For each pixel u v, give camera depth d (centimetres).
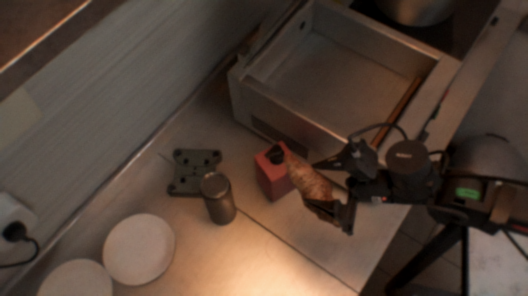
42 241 95.7
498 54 128.0
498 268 94.7
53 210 93.4
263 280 97.3
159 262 98.8
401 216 104.1
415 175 61.8
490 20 127.5
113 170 104.5
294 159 78.7
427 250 128.9
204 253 100.5
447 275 185.0
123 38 84.3
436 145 113.4
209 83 117.5
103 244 101.9
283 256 99.9
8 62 41.2
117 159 103.5
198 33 104.7
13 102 70.6
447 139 114.3
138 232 102.4
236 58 123.1
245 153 113.1
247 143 114.6
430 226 195.6
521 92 159.6
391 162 63.6
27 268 93.5
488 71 125.0
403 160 63.0
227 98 121.8
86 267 98.2
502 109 170.8
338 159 76.4
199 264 99.3
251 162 111.8
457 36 123.1
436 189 65.0
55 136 82.6
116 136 98.5
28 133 76.8
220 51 117.7
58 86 77.0
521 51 147.4
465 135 194.4
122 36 83.8
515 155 166.5
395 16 123.5
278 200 106.6
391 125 64.1
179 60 103.8
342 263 98.9
